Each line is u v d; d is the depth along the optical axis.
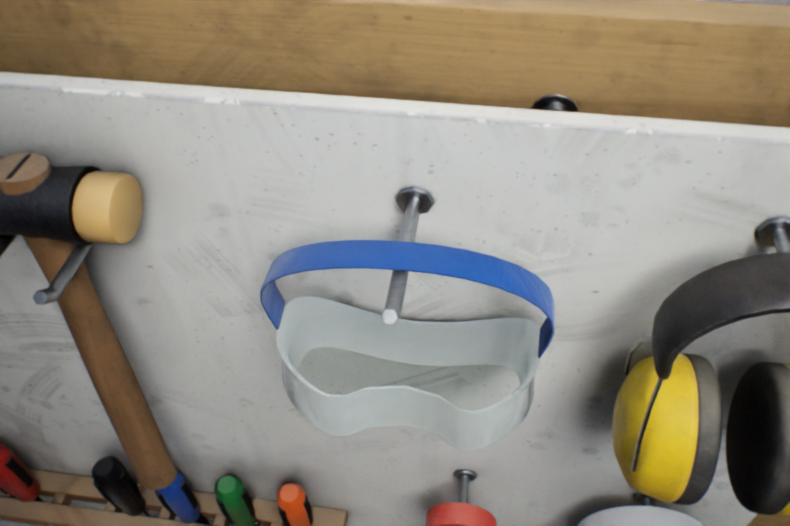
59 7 0.380
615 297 0.445
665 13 0.342
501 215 0.404
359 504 0.759
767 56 0.348
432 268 0.354
